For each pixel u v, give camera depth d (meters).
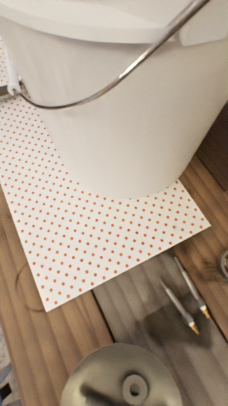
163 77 0.162
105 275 0.341
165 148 0.254
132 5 0.117
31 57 0.174
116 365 0.291
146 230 0.366
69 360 0.303
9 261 0.354
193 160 0.418
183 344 0.308
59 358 0.304
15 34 0.164
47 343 0.311
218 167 0.412
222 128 0.445
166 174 0.328
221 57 0.161
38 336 0.314
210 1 0.110
